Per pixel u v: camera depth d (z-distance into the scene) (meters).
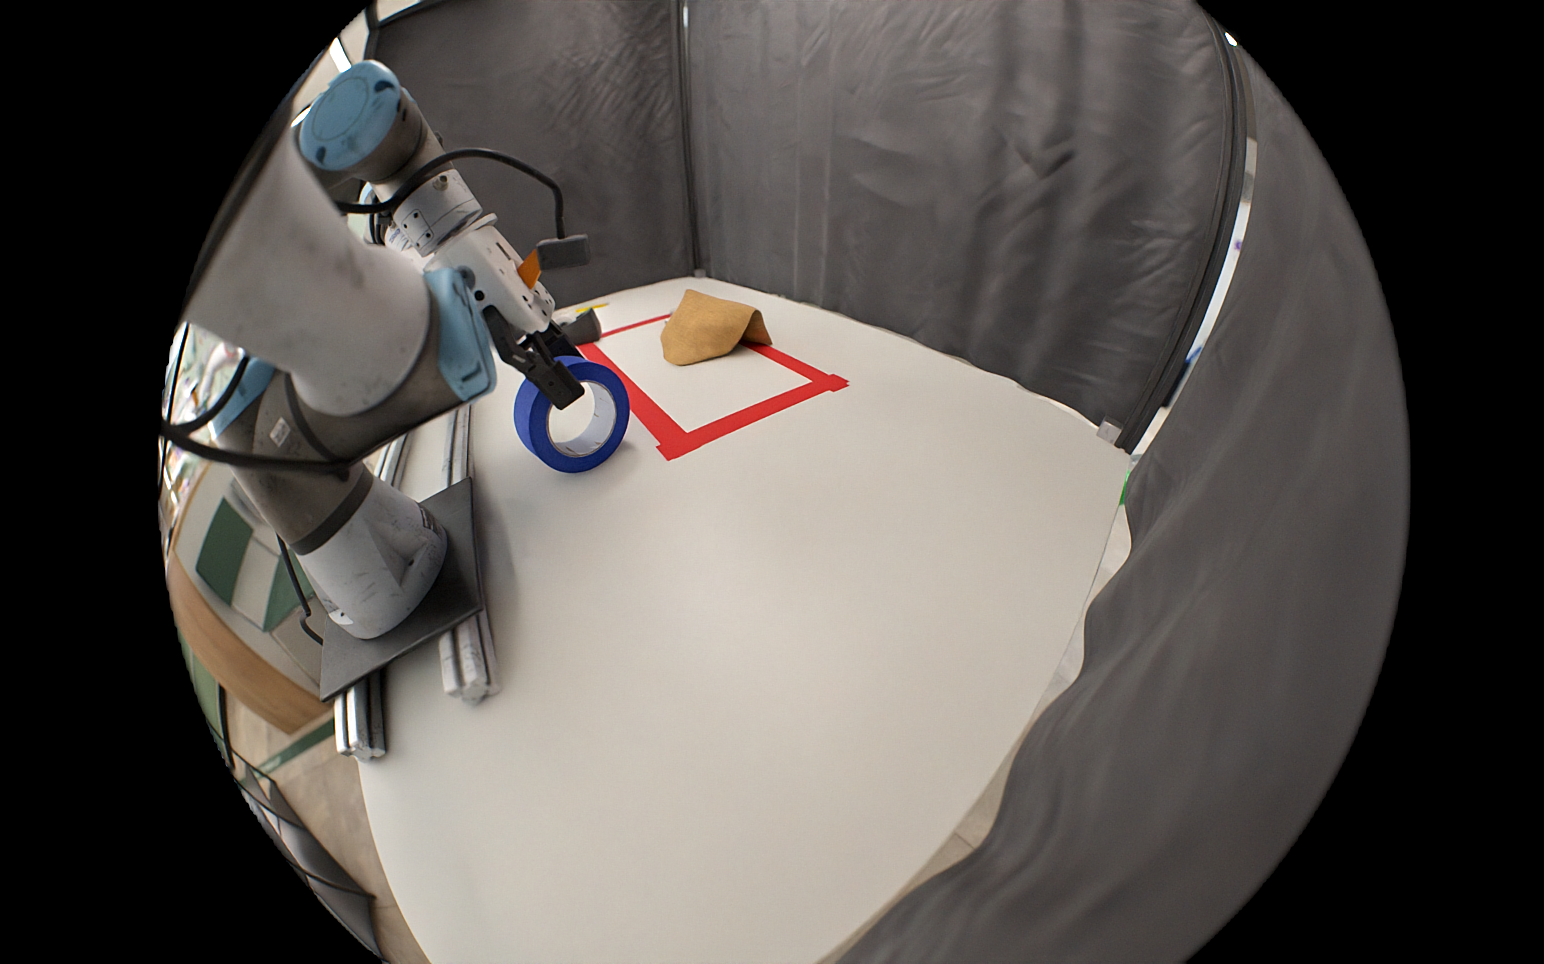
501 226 0.680
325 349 0.070
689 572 0.268
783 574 0.268
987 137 0.354
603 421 0.369
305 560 0.119
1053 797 0.106
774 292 0.895
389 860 0.071
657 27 0.554
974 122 0.353
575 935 0.084
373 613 0.156
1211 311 1.723
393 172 0.112
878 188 0.532
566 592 0.249
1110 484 0.341
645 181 0.853
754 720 0.189
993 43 0.253
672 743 0.176
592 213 0.817
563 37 0.443
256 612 0.399
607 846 0.128
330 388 0.087
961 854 0.567
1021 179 0.359
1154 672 0.095
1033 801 0.118
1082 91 0.226
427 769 0.132
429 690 0.173
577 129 0.645
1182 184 0.202
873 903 0.111
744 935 0.099
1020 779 0.139
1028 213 0.377
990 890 0.078
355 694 0.131
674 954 0.087
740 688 0.203
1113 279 0.341
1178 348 0.285
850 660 0.217
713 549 0.285
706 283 1.028
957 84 0.336
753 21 0.465
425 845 0.093
